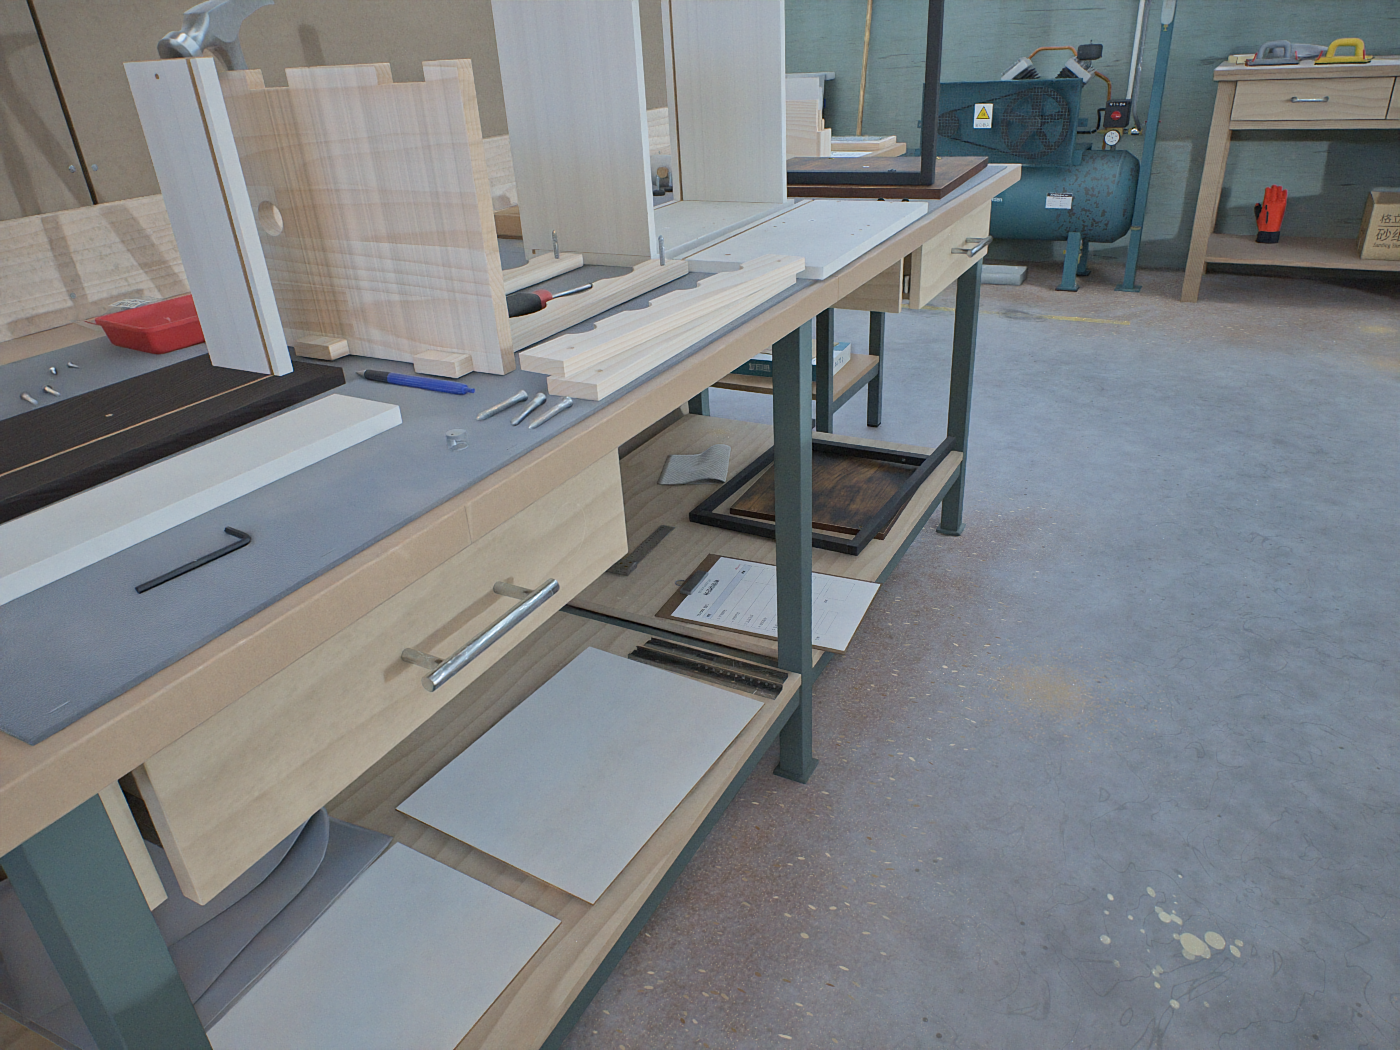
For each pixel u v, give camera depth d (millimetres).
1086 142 4305
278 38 1334
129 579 553
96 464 678
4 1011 980
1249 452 2558
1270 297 3876
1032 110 3865
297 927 1048
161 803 506
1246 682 1697
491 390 822
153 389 824
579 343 829
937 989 1192
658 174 1821
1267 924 1251
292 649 526
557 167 1218
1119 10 4038
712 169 1553
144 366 942
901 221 1355
